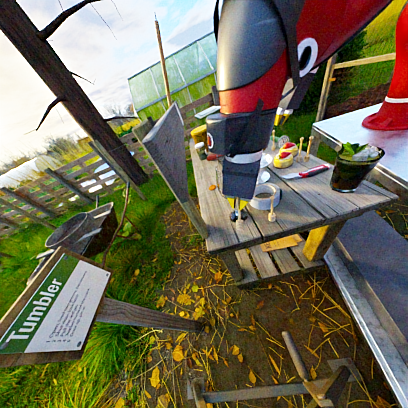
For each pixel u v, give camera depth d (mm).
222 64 154
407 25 360
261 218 464
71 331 295
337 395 420
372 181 900
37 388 1011
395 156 419
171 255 1458
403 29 373
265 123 178
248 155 211
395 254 678
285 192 506
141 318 493
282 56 136
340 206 396
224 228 490
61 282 307
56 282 299
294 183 521
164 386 810
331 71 1376
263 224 445
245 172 239
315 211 413
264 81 147
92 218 1334
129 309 459
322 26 145
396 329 538
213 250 447
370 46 4220
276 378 690
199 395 553
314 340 731
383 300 591
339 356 670
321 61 194
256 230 439
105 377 922
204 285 1130
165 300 1158
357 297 688
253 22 121
